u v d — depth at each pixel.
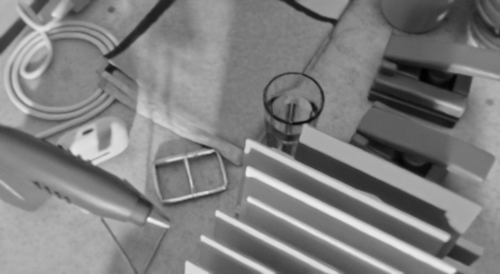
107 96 0.548
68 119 0.540
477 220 0.501
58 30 0.581
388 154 0.491
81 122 0.539
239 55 0.562
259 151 0.402
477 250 0.430
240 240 0.385
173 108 0.536
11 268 0.476
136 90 0.542
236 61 0.558
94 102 0.543
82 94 0.553
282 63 0.558
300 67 0.553
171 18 0.581
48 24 0.569
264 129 0.527
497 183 0.517
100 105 0.542
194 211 0.501
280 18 0.583
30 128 0.535
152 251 0.483
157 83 0.545
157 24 0.577
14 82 0.552
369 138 0.497
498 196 0.512
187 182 0.513
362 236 0.382
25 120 0.539
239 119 0.529
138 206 0.405
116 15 0.596
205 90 0.543
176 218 0.498
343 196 0.392
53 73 0.563
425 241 0.384
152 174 0.516
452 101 0.515
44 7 0.600
